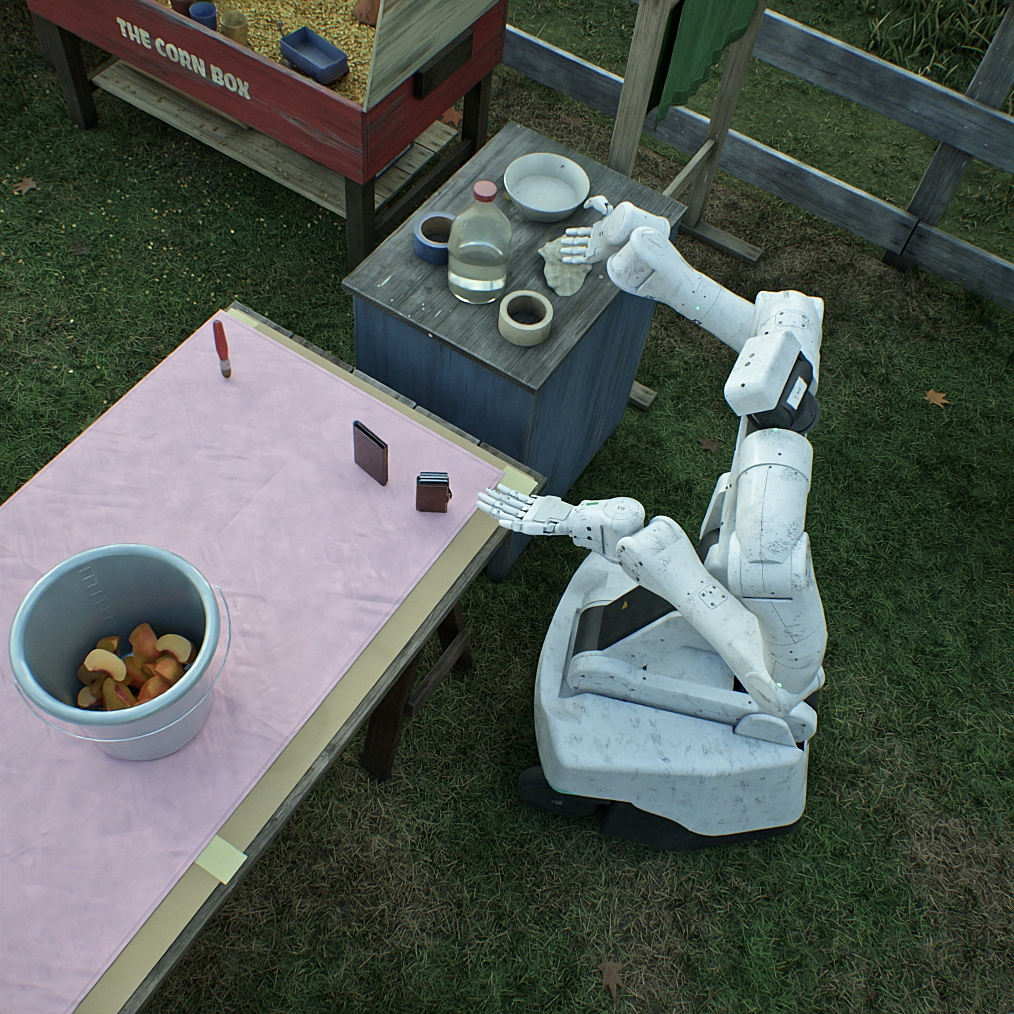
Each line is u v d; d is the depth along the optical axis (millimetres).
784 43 3260
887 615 2903
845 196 3509
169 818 1728
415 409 2204
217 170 3566
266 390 2190
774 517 1509
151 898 1663
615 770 2233
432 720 2637
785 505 1516
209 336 2249
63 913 1640
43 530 1977
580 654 2287
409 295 2255
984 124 3108
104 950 1618
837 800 2621
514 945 2372
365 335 2369
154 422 2124
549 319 2191
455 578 2006
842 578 2952
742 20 2861
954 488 3145
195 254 3361
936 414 3296
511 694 2688
